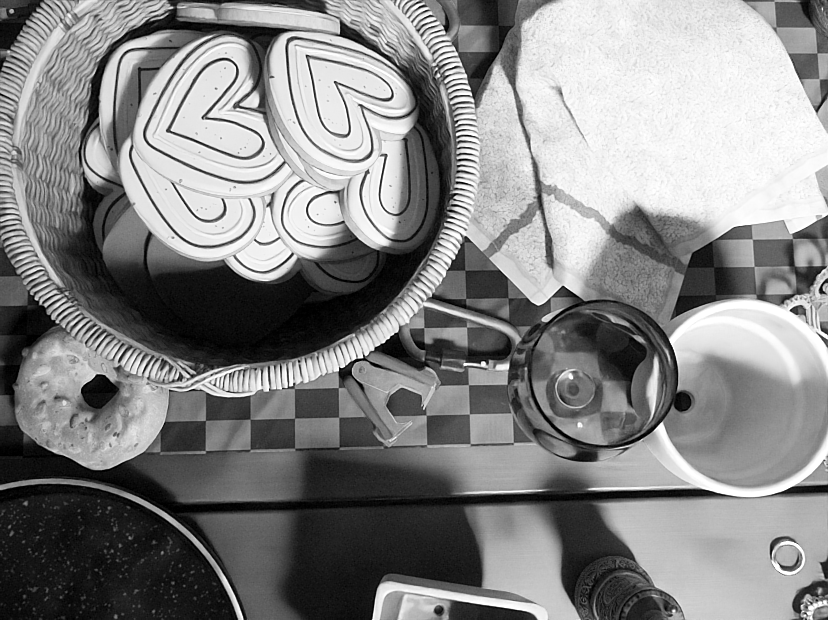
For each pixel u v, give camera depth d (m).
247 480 0.527
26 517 0.508
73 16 0.429
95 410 0.511
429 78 0.467
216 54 0.458
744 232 0.565
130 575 0.509
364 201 0.440
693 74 0.522
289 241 0.456
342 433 0.533
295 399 0.534
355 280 0.470
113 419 0.501
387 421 0.514
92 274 0.481
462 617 0.521
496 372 0.544
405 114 0.469
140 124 0.446
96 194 0.505
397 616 0.518
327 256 0.461
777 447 0.483
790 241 0.567
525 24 0.512
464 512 0.533
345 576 0.524
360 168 0.437
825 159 0.543
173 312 0.484
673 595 0.535
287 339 0.519
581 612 0.508
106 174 0.483
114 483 0.522
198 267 0.471
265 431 0.530
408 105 0.472
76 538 0.509
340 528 0.527
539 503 0.537
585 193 0.526
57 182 0.472
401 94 0.474
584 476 0.541
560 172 0.523
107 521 0.511
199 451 0.526
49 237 0.449
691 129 0.525
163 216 0.440
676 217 0.532
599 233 0.529
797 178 0.545
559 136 0.532
